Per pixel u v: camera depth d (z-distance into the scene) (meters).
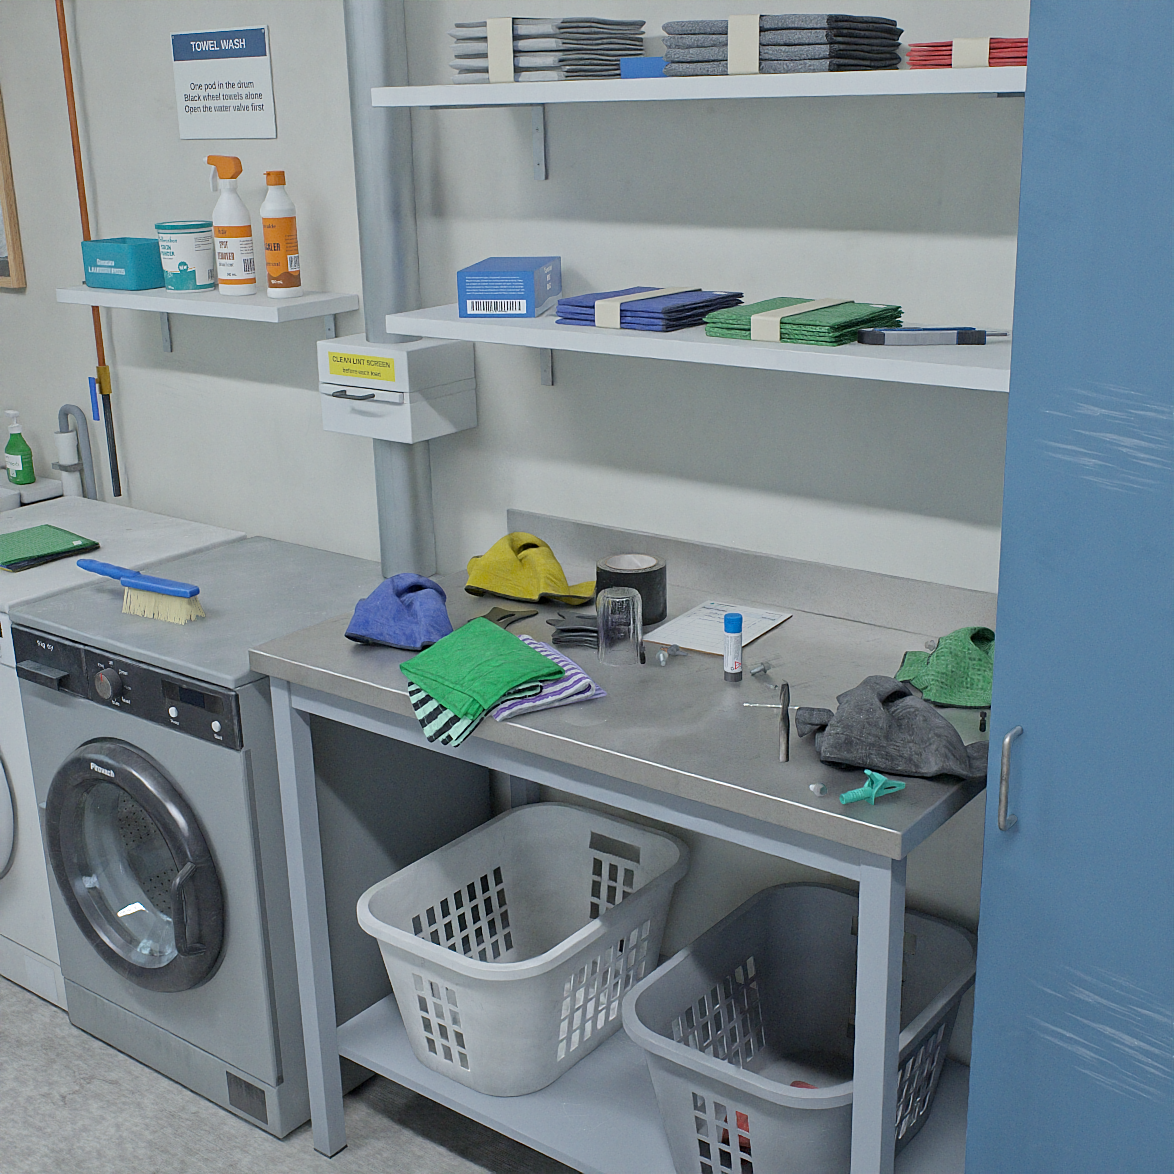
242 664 2.409
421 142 2.686
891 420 2.271
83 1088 2.784
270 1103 2.600
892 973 1.795
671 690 2.122
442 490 2.870
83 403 3.492
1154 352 1.549
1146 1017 1.741
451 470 2.843
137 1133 2.658
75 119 3.193
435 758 2.767
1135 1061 1.764
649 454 2.557
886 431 2.281
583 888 2.766
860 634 2.321
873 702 1.851
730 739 1.957
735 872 2.674
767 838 1.846
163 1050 2.771
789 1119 1.998
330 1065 2.543
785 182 2.278
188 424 3.280
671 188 2.400
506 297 2.350
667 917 2.798
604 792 1.990
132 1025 2.815
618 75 2.285
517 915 2.761
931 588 2.283
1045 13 1.529
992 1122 1.906
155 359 3.292
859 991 1.814
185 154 3.068
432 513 2.819
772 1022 2.465
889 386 2.259
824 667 2.192
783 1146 2.025
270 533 3.206
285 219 2.794
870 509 2.331
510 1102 2.392
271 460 3.145
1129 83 1.497
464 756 2.134
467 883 2.657
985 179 2.093
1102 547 1.633
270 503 3.181
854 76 1.848
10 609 2.706
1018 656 1.725
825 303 2.167
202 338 3.180
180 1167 2.569
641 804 1.956
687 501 2.534
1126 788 1.686
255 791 2.432
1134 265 1.539
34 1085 2.796
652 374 2.512
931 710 1.843
